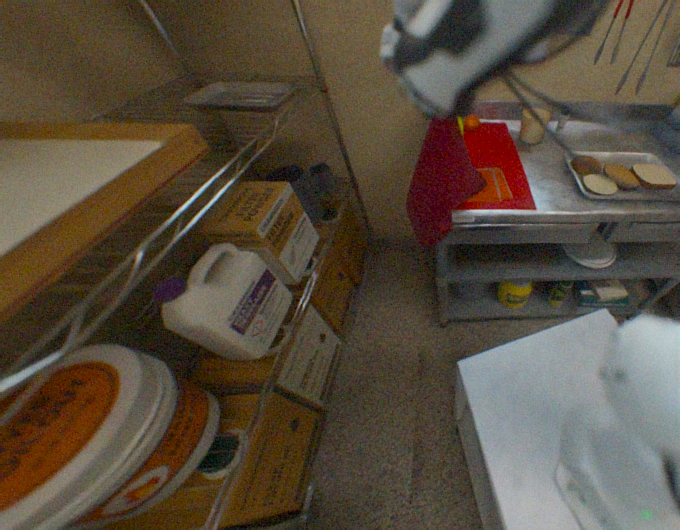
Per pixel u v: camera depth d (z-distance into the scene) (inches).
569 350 21.64
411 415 43.32
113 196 15.49
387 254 66.34
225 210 26.98
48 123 19.51
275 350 30.15
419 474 38.42
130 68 30.37
